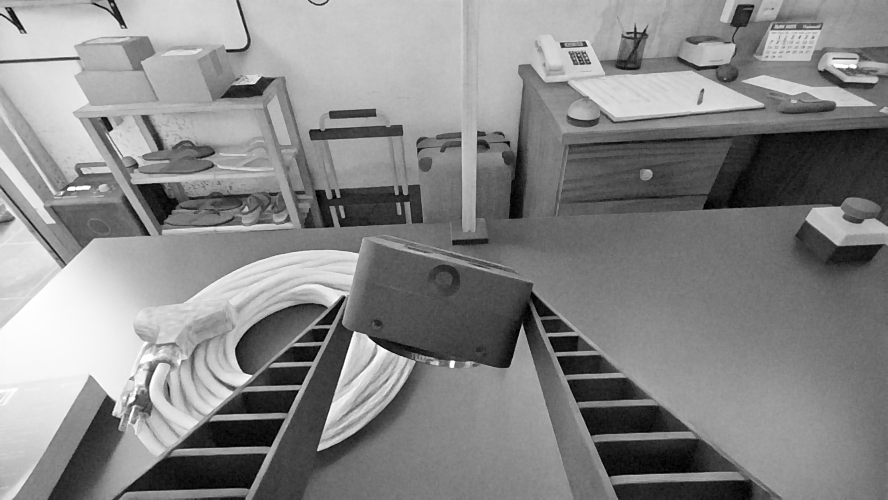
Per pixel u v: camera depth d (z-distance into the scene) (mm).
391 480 393
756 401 442
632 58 1321
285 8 1306
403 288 151
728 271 599
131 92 1242
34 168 1519
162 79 1204
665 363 483
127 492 89
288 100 1463
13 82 1409
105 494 393
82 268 656
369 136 1449
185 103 1247
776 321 525
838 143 1329
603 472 87
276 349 519
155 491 88
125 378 493
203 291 570
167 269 647
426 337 152
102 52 1184
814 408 434
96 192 1454
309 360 142
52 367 509
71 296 607
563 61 1308
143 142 1566
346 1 1302
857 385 453
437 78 1465
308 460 117
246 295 532
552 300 567
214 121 1527
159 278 631
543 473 393
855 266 598
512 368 485
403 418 441
